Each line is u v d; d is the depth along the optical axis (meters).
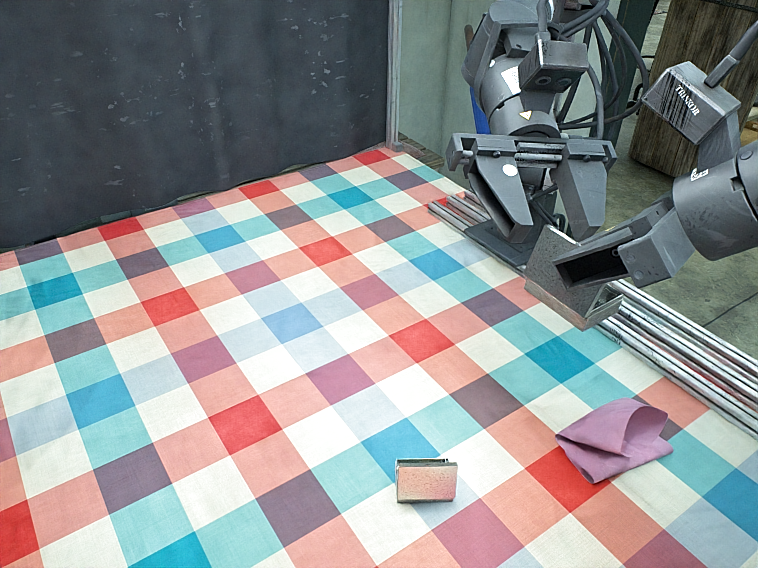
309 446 0.703
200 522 0.625
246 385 0.778
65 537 0.610
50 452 0.692
